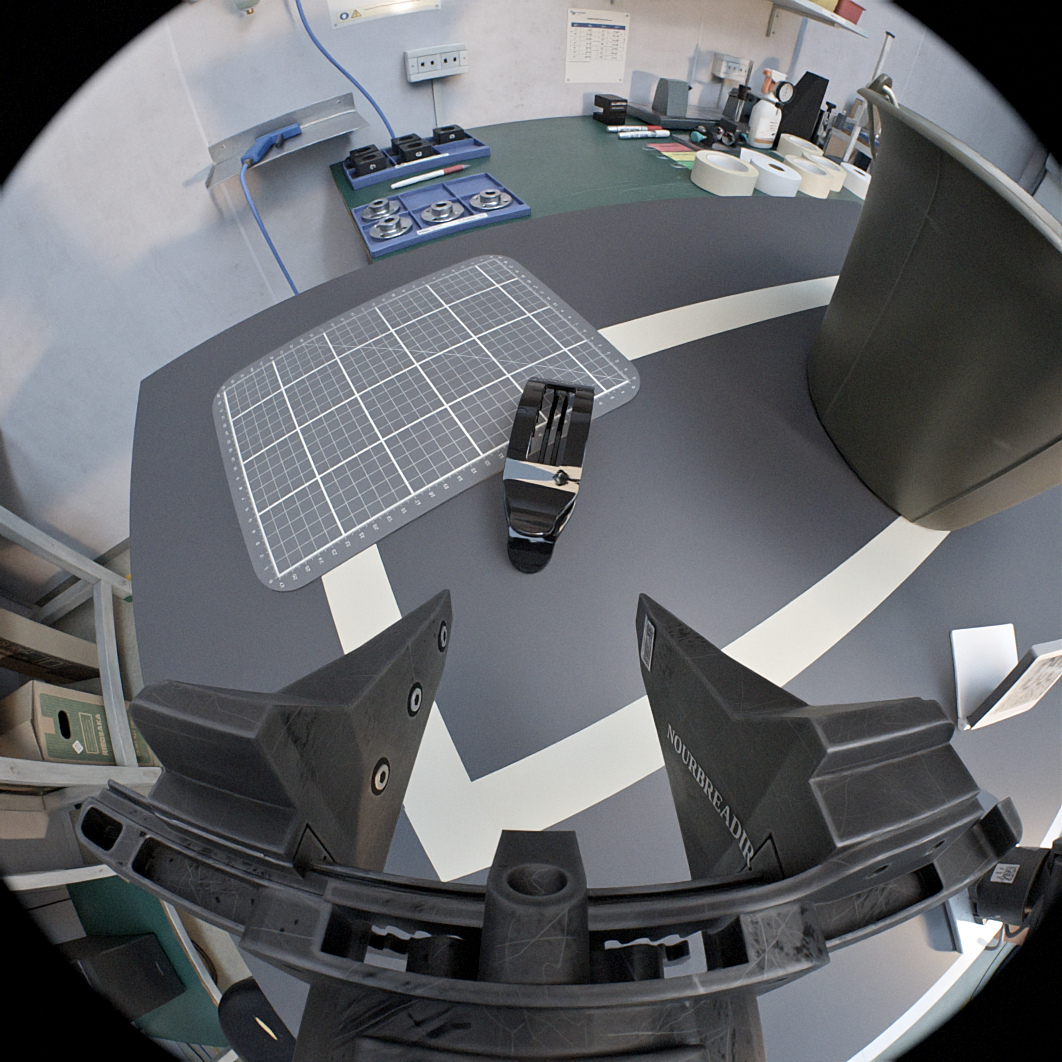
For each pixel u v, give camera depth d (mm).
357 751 71
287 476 280
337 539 262
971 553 266
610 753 219
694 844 78
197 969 531
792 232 441
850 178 689
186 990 481
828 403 289
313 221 767
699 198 458
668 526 271
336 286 368
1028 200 149
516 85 662
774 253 411
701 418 305
